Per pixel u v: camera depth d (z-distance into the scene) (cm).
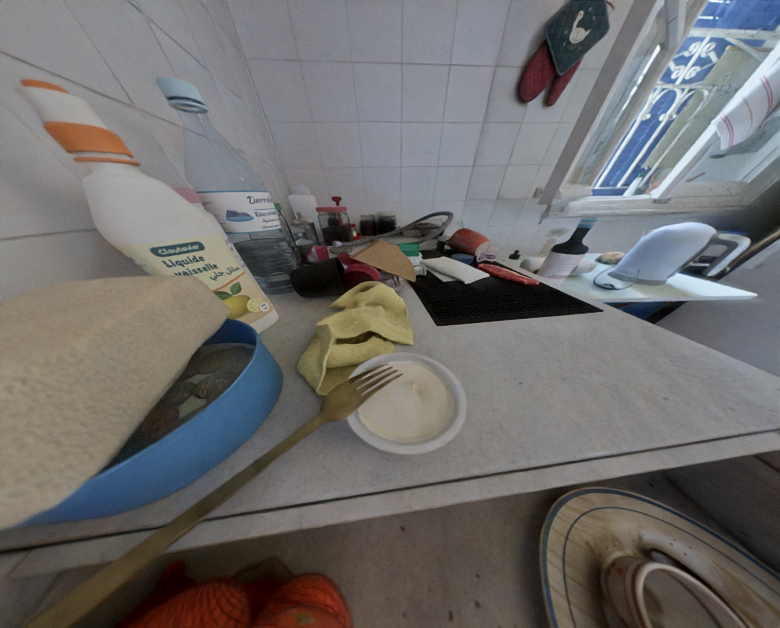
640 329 25.0
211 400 14.8
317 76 59.2
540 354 21.6
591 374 19.0
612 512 17.2
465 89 64.7
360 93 62.6
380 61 58.5
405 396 14.4
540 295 33.5
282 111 63.5
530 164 82.3
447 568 15.7
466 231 53.3
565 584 14.1
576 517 17.0
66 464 7.1
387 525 17.9
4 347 7.8
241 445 14.3
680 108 108.0
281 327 27.4
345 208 64.6
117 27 23.5
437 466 12.9
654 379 18.3
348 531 17.6
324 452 13.7
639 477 20.4
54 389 7.2
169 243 16.3
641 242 66.0
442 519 18.1
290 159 72.2
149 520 11.0
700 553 15.2
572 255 52.4
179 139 30.0
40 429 6.8
